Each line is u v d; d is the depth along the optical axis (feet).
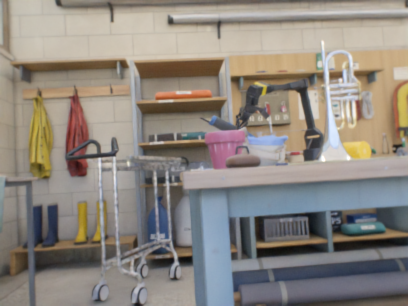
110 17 12.080
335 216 11.539
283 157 4.505
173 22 11.933
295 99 12.296
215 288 3.019
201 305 6.244
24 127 11.656
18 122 11.652
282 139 4.470
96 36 12.007
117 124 11.878
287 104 12.238
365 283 4.992
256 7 12.471
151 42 12.129
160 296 7.774
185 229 10.888
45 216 11.533
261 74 11.663
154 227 10.182
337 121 12.356
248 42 12.374
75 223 11.587
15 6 11.873
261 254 11.029
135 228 11.715
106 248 11.610
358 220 11.586
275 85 5.615
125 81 11.985
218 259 3.036
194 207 6.339
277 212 3.163
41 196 11.562
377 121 12.460
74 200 11.629
